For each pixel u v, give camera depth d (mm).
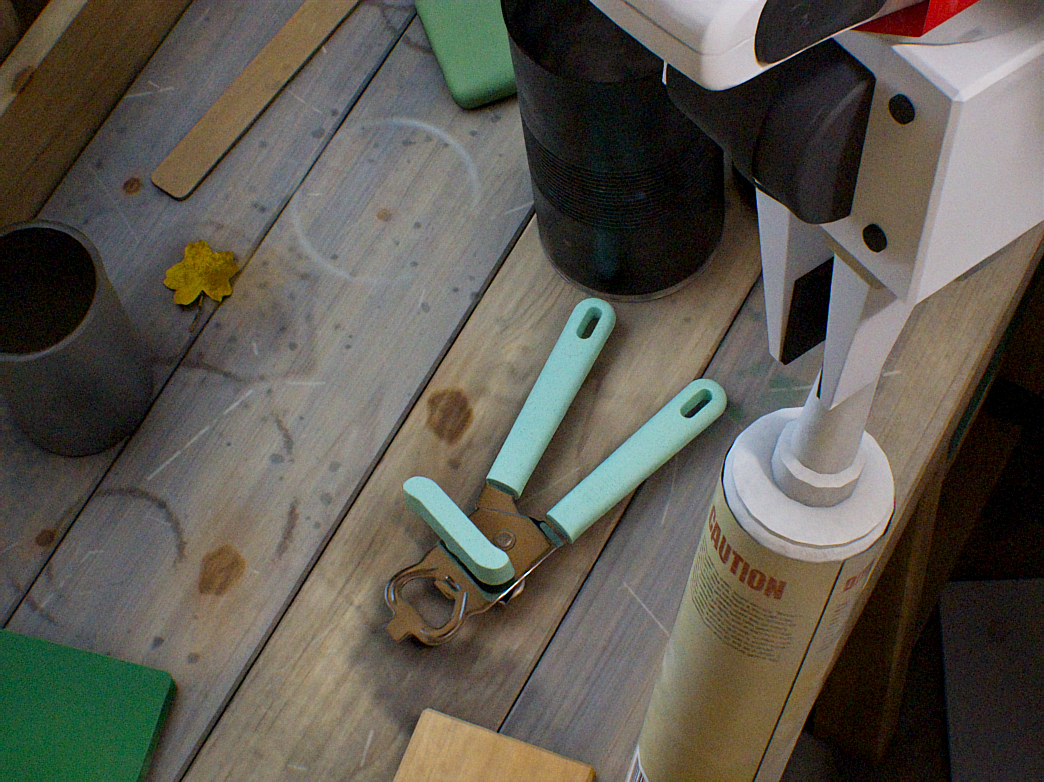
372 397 1173
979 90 431
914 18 410
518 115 1244
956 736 1923
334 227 1222
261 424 1171
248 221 1229
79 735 1089
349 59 1272
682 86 472
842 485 612
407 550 1132
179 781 1090
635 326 1178
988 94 435
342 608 1121
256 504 1151
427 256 1208
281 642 1115
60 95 1219
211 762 1090
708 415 1133
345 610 1120
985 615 1970
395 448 1158
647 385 1162
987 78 432
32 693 1101
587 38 1141
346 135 1248
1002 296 1168
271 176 1241
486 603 1099
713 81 388
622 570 1117
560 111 1041
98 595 1135
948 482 1818
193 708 1103
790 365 1160
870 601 1622
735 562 634
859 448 619
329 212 1226
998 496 2034
